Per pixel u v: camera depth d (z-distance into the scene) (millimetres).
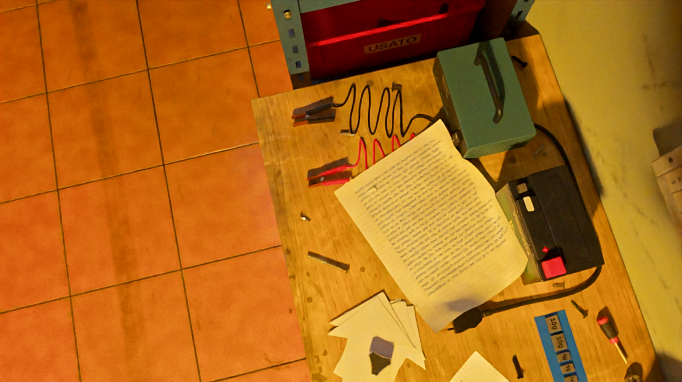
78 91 1728
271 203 1634
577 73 844
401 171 870
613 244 843
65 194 1647
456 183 868
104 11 1797
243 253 1599
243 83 1729
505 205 809
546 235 742
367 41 1059
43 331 1550
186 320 1553
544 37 924
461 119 821
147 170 1663
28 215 1632
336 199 865
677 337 745
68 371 1523
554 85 908
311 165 878
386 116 894
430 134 882
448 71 840
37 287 1580
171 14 1791
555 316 813
